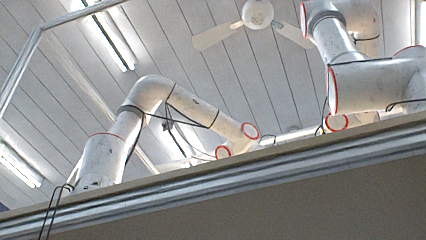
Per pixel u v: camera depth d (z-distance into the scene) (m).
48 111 3.800
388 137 0.797
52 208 0.991
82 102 3.723
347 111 0.948
